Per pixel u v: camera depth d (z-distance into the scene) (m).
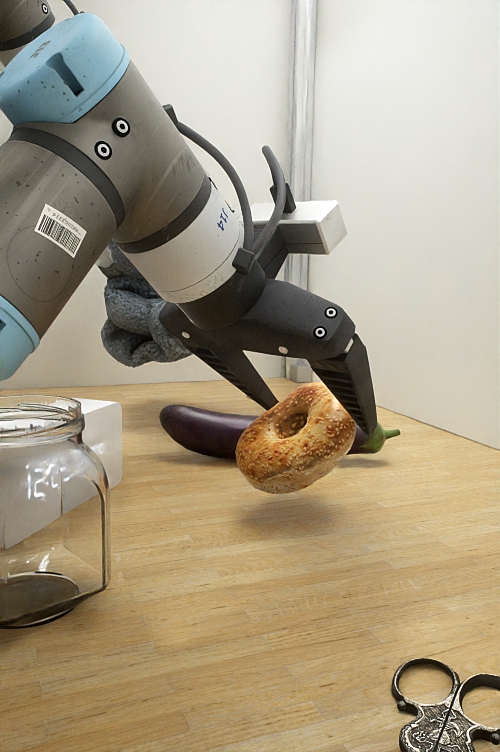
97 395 0.914
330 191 0.976
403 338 0.820
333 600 0.360
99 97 0.285
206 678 0.290
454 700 0.272
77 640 0.317
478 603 0.361
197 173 0.336
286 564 0.403
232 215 0.365
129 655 0.306
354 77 0.901
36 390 0.942
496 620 0.343
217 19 0.968
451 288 0.731
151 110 0.308
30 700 0.273
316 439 0.451
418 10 0.766
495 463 0.626
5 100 0.286
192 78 0.968
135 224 0.328
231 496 0.521
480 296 0.689
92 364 0.979
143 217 0.325
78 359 0.970
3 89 0.287
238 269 0.363
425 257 0.772
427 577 0.390
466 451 0.666
